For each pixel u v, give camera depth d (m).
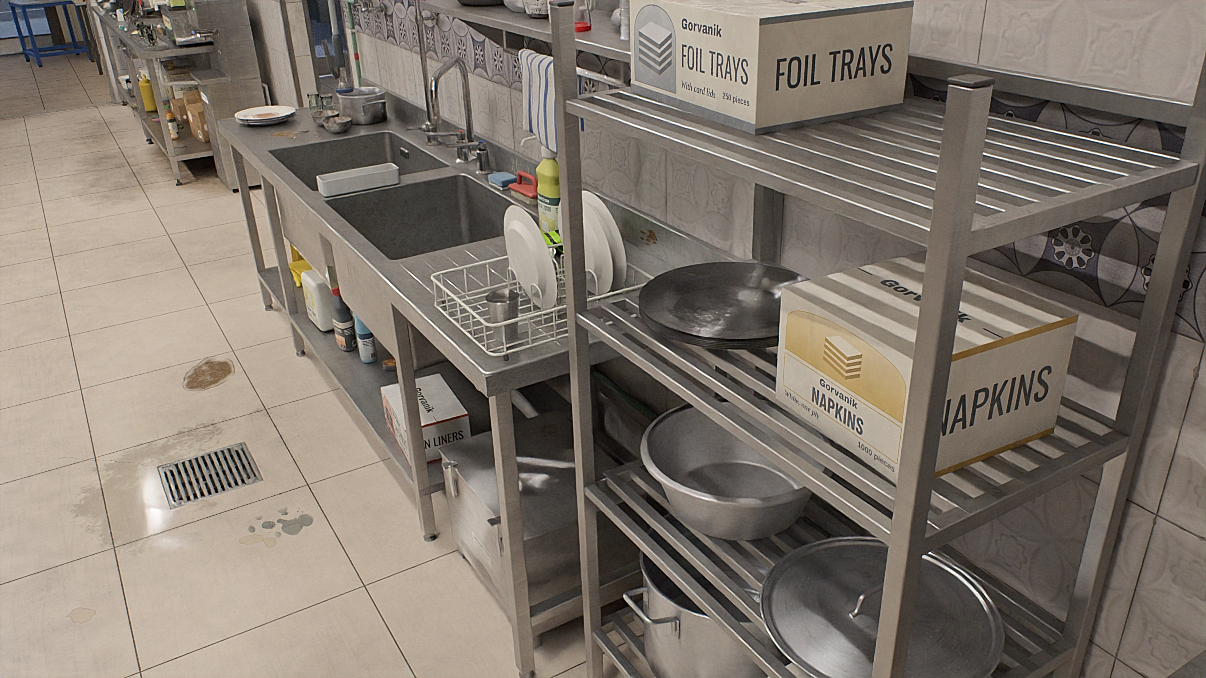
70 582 2.770
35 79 10.130
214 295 4.665
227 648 2.511
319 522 2.991
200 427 3.536
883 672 1.307
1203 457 1.378
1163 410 1.413
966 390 1.286
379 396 3.300
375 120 3.961
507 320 2.004
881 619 1.281
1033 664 1.568
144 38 6.336
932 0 1.579
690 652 1.972
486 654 2.463
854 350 1.336
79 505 3.114
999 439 1.368
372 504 3.068
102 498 3.145
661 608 1.991
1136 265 1.391
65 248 5.342
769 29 1.362
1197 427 1.374
